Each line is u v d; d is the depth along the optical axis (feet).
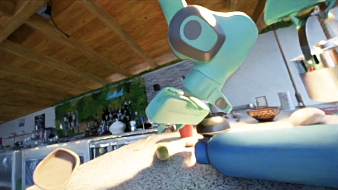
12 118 16.401
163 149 0.934
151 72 8.181
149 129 4.674
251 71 6.010
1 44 5.388
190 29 0.663
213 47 0.682
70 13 4.867
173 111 0.876
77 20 5.179
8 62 7.006
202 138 1.541
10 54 6.463
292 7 1.089
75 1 4.484
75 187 0.830
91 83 10.827
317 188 0.443
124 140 5.198
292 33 5.530
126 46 7.030
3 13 4.024
